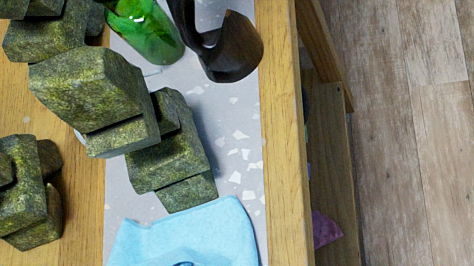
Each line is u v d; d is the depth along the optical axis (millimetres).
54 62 402
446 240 1377
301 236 558
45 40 546
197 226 557
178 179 529
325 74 1264
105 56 412
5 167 495
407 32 1550
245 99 601
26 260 552
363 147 1450
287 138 589
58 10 545
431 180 1423
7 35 552
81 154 585
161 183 524
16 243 539
